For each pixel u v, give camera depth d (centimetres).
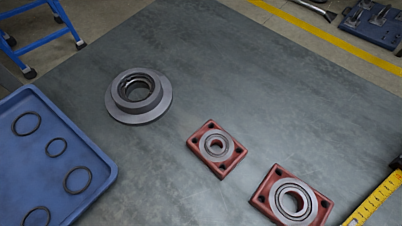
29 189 29.9
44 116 35.0
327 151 31.9
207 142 30.9
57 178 30.5
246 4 184.7
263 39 42.2
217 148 32.3
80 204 28.9
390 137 32.7
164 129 33.9
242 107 35.5
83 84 38.1
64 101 36.5
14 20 180.0
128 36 43.2
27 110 35.5
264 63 39.5
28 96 36.4
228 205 28.8
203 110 35.3
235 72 38.7
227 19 44.9
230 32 43.2
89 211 28.8
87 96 36.9
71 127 32.1
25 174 30.8
